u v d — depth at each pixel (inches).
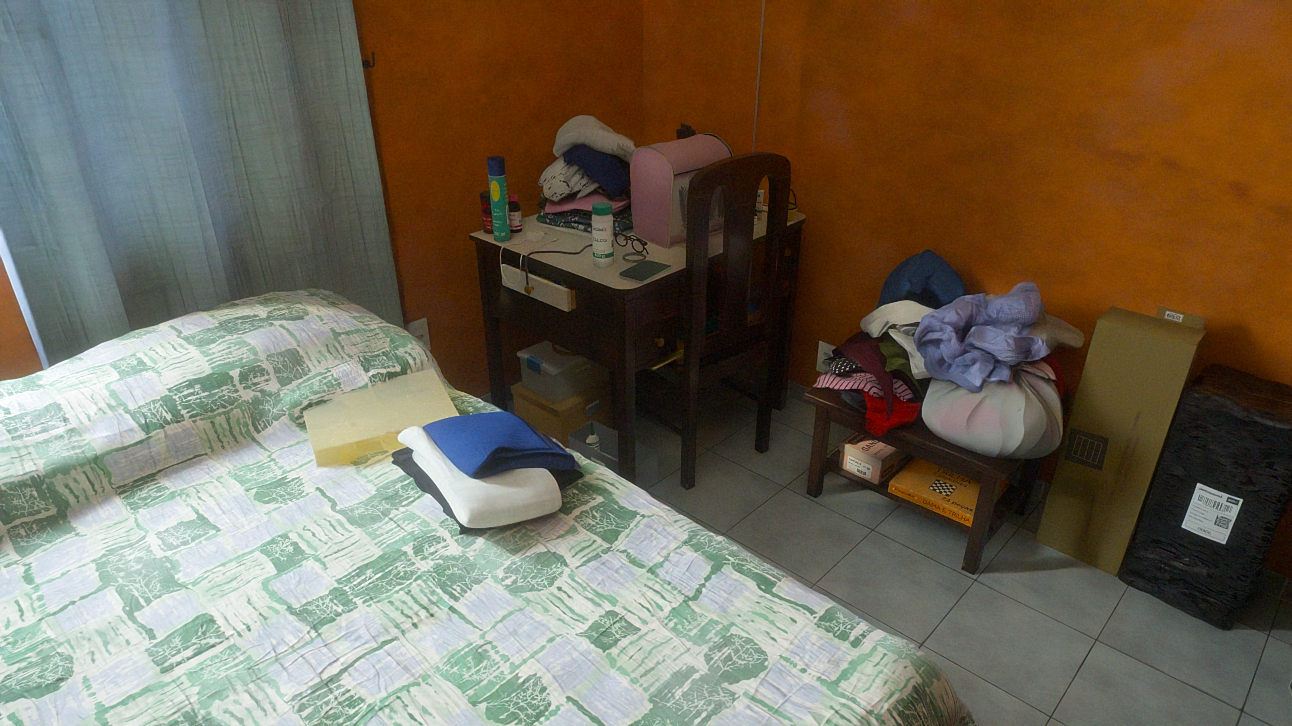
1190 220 82.93
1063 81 86.45
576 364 110.57
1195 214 82.46
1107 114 84.72
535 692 45.15
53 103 68.62
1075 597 89.35
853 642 47.55
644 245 96.65
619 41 119.67
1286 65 73.76
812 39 104.29
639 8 120.45
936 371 89.90
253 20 78.09
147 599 51.37
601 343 94.88
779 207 97.22
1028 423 82.54
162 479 62.29
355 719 43.68
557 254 97.48
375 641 48.40
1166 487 84.46
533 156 114.85
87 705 44.30
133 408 63.64
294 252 88.51
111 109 74.05
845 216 109.83
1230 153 78.78
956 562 94.28
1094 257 90.32
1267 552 80.27
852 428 97.26
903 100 98.93
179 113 75.70
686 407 100.82
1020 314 87.52
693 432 102.61
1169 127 81.43
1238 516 80.66
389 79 95.65
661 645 47.92
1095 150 86.62
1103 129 85.44
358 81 87.44
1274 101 75.20
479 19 101.75
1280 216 77.82
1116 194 86.70
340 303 81.61
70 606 50.80
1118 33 81.63
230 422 66.28
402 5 93.93
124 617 49.89
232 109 81.02
